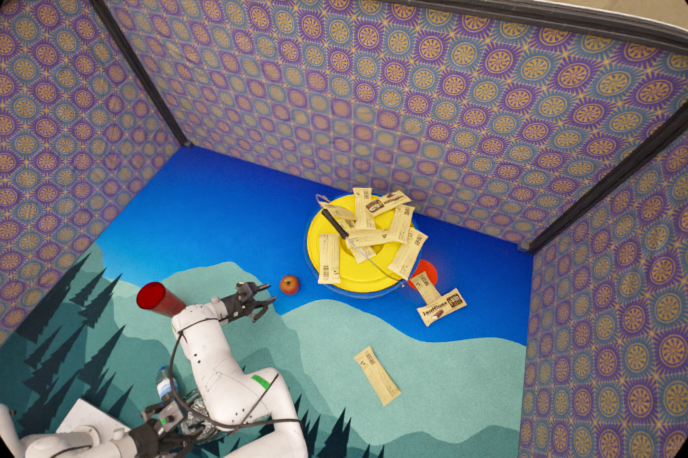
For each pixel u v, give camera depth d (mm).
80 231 1114
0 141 821
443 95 766
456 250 1125
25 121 862
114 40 1015
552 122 716
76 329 999
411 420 848
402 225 880
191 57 986
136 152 1232
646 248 605
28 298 1012
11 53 781
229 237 1176
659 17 607
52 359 950
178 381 911
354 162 1110
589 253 783
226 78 1005
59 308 1038
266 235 1177
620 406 543
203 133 1333
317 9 708
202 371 597
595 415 592
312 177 1292
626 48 552
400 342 959
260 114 1088
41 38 835
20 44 794
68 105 953
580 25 533
